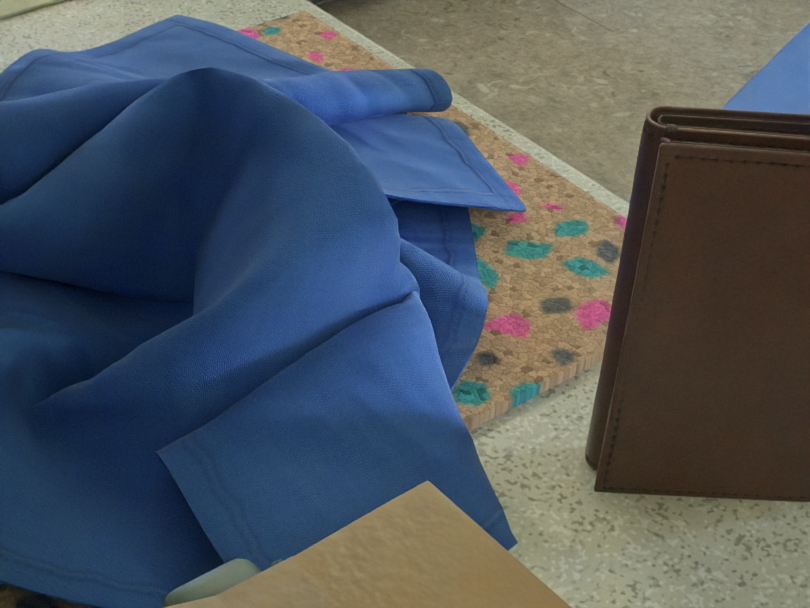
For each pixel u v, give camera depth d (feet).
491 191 1.559
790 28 7.547
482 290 1.406
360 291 1.280
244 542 1.126
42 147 1.303
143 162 1.311
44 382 1.253
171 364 1.198
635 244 1.130
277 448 1.179
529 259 1.510
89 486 1.204
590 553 1.200
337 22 1.952
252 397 1.206
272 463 1.172
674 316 1.135
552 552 1.199
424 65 6.951
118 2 1.973
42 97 1.341
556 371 1.367
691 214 1.075
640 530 1.224
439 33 7.233
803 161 1.043
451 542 0.830
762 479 1.243
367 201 1.247
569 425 1.327
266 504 1.151
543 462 1.286
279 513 1.149
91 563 1.124
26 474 1.175
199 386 1.214
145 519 1.179
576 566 1.188
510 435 1.312
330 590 0.798
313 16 1.934
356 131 1.606
